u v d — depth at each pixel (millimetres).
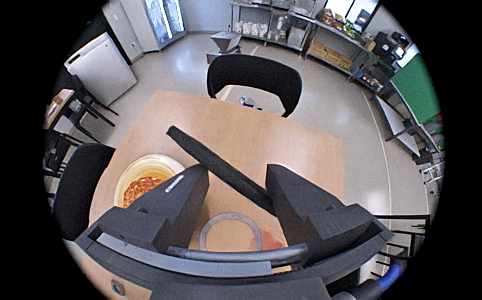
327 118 1391
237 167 296
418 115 728
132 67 1693
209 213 247
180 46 2030
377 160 1220
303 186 72
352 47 1636
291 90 494
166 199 55
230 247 220
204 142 315
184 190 65
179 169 245
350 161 1163
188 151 94
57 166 395
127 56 1527
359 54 1677
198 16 1970
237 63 461
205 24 2192
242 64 464
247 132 338
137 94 1336
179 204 53
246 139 329
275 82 503
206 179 102
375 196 997
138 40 1524
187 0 1527
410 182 1123
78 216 193
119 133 1066
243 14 1846
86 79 684
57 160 406
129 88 1397
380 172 1144
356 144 1280
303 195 63
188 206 59
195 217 68
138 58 1826
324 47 1826
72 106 558
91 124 1077
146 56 1881
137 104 1257
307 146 337
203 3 1631
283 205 66
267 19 1853
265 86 540
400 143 1507
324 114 1415
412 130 1242
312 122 1327
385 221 854
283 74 454
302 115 1353
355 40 1304
